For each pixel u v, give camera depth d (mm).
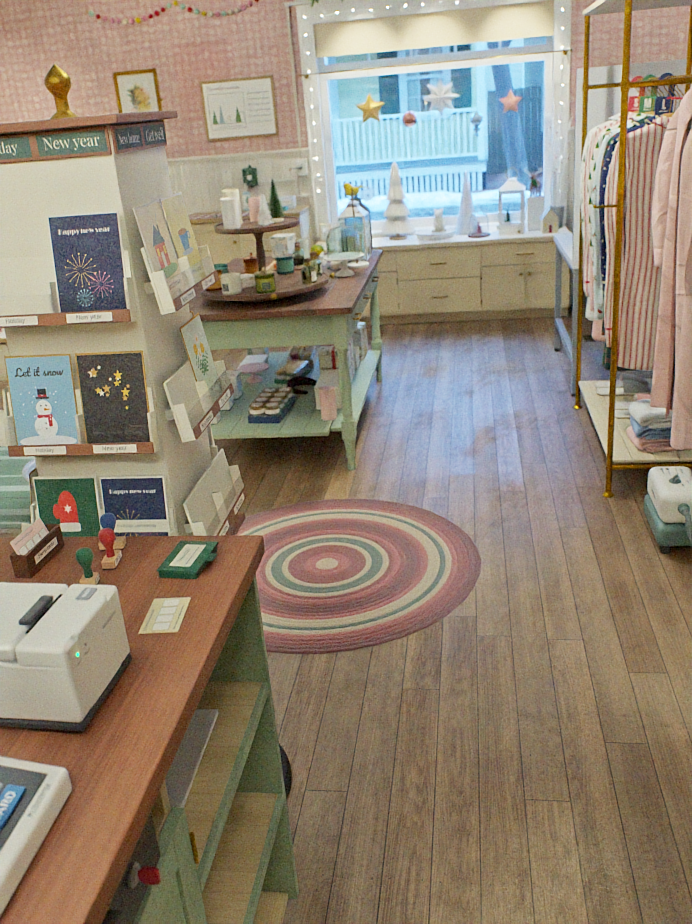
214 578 1336
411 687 2513
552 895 1830
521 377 5125
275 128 6516
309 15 6185
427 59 6306
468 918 1795
